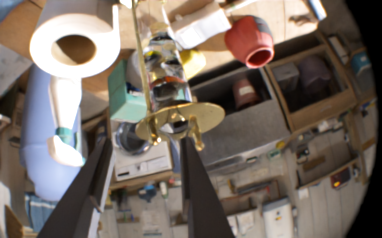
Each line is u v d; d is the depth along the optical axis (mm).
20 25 326
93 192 67
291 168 1752
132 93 484
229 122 1647
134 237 2404
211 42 495
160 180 2019
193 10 392
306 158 1566
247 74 1788
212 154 1646
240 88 1840
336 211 1281
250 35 405
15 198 1478
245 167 2025
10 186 1480
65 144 352
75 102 401
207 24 391
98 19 263
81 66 347
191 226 57
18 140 1602
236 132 1594
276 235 1412
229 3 376
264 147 1546
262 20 405
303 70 1564
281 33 468
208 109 174
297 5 362
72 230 51
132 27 417
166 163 1805
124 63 501
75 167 1254
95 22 266
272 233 1442
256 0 364
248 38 410
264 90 2133
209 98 2132
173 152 1842
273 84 1587
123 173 1995
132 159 1995
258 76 1843
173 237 2167
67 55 344
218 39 486
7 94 1564
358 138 1145
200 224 52
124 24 405
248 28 405
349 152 1380
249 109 1587
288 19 414
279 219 1452
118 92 492
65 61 337
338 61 1248
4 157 1529
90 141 2754
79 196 63
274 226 1456
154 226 2318
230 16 413
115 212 2677
